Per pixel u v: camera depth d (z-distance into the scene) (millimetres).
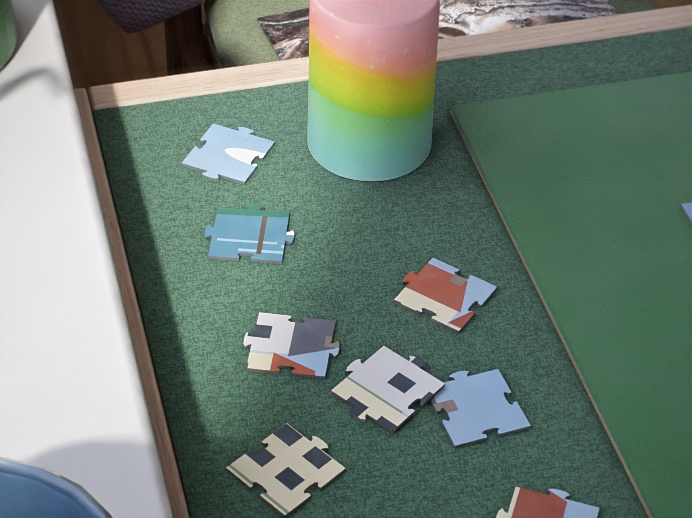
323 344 793
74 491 535
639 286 822
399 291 824
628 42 984
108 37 2148
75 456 668
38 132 819
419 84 853
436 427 759
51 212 775
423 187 883
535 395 775
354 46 827
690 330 800
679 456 742
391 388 771
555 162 891
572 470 742
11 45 859
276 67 956
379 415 760
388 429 755
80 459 667
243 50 1343
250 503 725
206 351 791
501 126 913
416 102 860
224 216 859
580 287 820
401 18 822
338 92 850
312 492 730
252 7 1387
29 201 781
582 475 740
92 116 921
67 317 725
